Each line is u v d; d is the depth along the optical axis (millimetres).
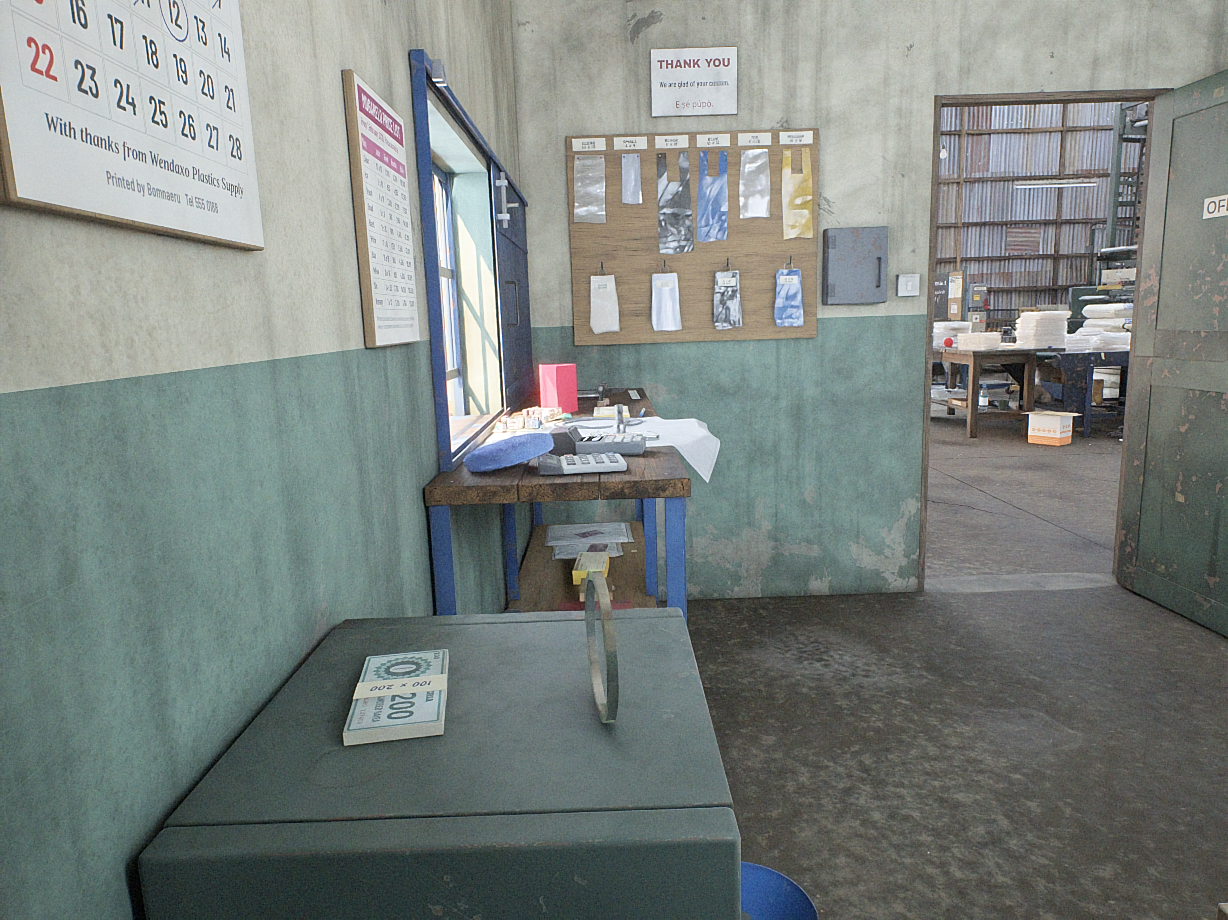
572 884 522
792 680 2734
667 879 523
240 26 703
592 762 608
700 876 523
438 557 1415
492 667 781
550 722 671
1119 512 3629
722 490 3459
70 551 486
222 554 672
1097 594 3441
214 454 664
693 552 3506
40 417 464
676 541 1414
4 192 425
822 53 3157
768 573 3527
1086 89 3191
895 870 1794
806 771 2191
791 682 2719
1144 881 1734
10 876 430
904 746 2299
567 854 519
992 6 3134
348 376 1015
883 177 3241
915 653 2915
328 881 520
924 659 2863
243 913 524
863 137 3213
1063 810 1986
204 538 644
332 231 973
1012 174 14203
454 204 2328
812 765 2219
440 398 1496
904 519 3490
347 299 1021
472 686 742
